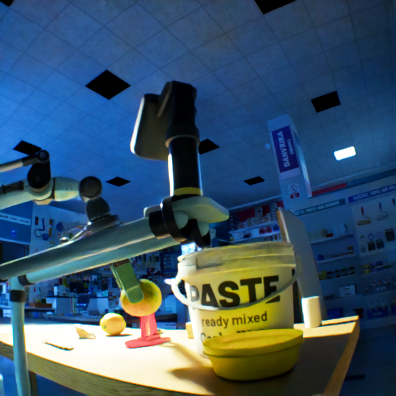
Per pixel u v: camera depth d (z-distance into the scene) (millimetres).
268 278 480
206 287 492
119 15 3324
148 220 236
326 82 4964
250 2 3317
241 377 309
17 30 3151
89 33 3517
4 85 4078
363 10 3330
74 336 808
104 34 3587
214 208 241
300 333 363
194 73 4605
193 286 517
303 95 5341
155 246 281
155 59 4206
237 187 9879
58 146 6227
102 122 5617
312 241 4609
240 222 12242
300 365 346
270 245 498
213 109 5626
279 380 298
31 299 7537
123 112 5403
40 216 8637
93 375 383
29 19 3041
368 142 7388
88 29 3447
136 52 4014
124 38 3720
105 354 538
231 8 3406
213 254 494
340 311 4137
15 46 3399
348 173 9558
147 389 324
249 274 475
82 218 10084
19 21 3024
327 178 9844
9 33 3155
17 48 3444
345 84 5011
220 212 253
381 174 9514
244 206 11795
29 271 270
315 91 5224
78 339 746
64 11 3078
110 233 246
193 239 263
